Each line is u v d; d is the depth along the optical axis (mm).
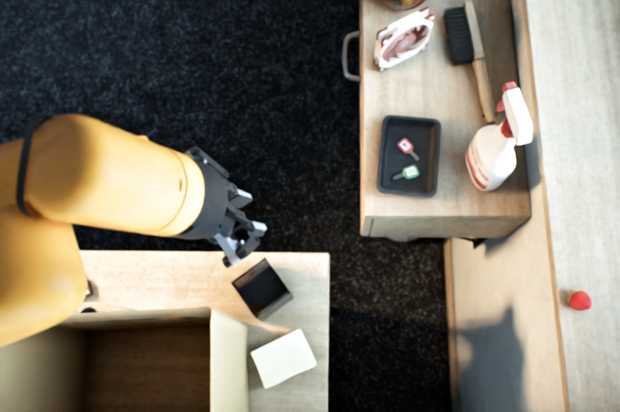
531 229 1064
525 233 1099
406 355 1806
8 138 2128
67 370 939
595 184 935
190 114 2106
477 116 1125
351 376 1799
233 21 2211
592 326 870
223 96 2119
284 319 1016
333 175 1999
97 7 2273
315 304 1020
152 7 2255
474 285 1516
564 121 970
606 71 992
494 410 1314
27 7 2296
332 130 2049
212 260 1056
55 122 363
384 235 1243
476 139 1008
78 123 358
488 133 976
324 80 2109
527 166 1088
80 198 351
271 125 2071
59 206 353
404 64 1169
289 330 1009
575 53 1006
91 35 2236
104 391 1000
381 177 1085
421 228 1172
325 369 986
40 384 852
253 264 1049
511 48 1164
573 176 941
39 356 854
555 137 963
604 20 1021
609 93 979
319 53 2144
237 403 873
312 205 1972
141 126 2105
